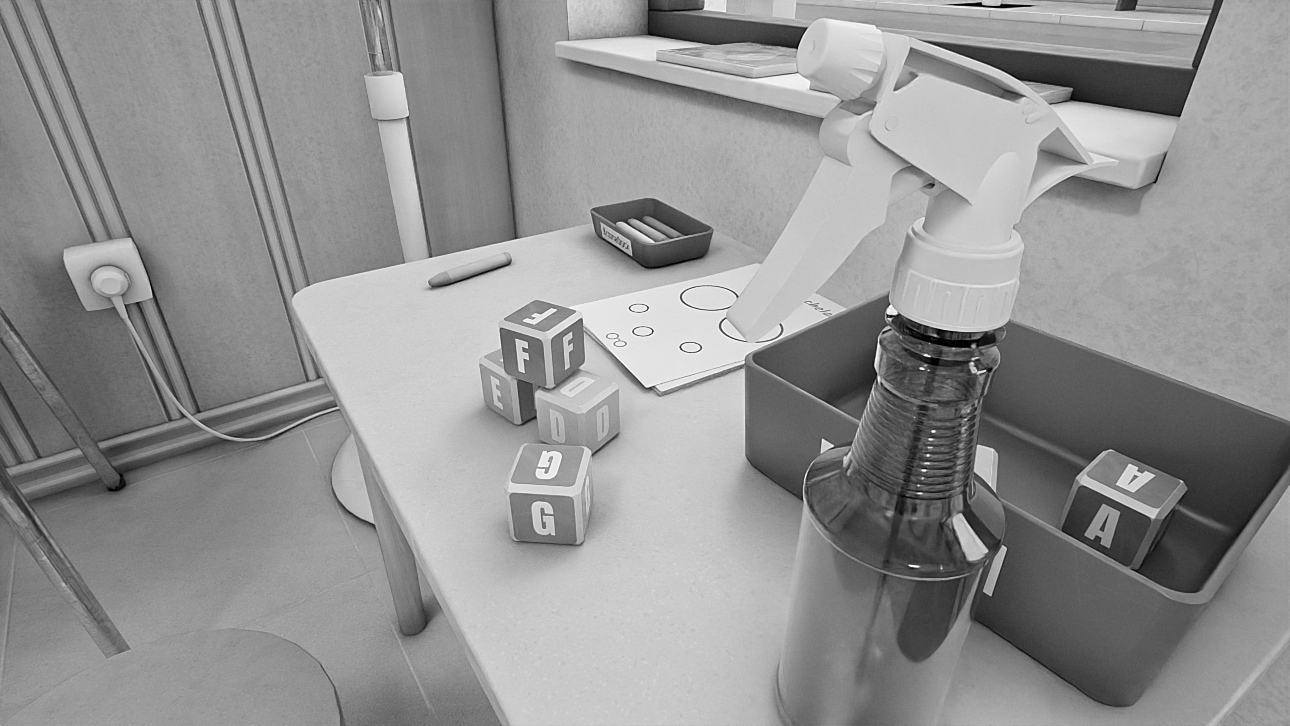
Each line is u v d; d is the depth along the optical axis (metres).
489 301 0.638
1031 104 0.167
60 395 0.981
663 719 0.292
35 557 0.689
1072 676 0.300
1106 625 0.278
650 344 0.559
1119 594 0.269
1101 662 0.286
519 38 1.151
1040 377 0.435
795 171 0.735
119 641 0.761
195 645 0.553
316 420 1.271
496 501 0.407
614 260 0.721
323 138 1.123
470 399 0.499
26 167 0.934
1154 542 0.353
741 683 0.307
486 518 0.395
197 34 0.978
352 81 1.113
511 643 0.324
